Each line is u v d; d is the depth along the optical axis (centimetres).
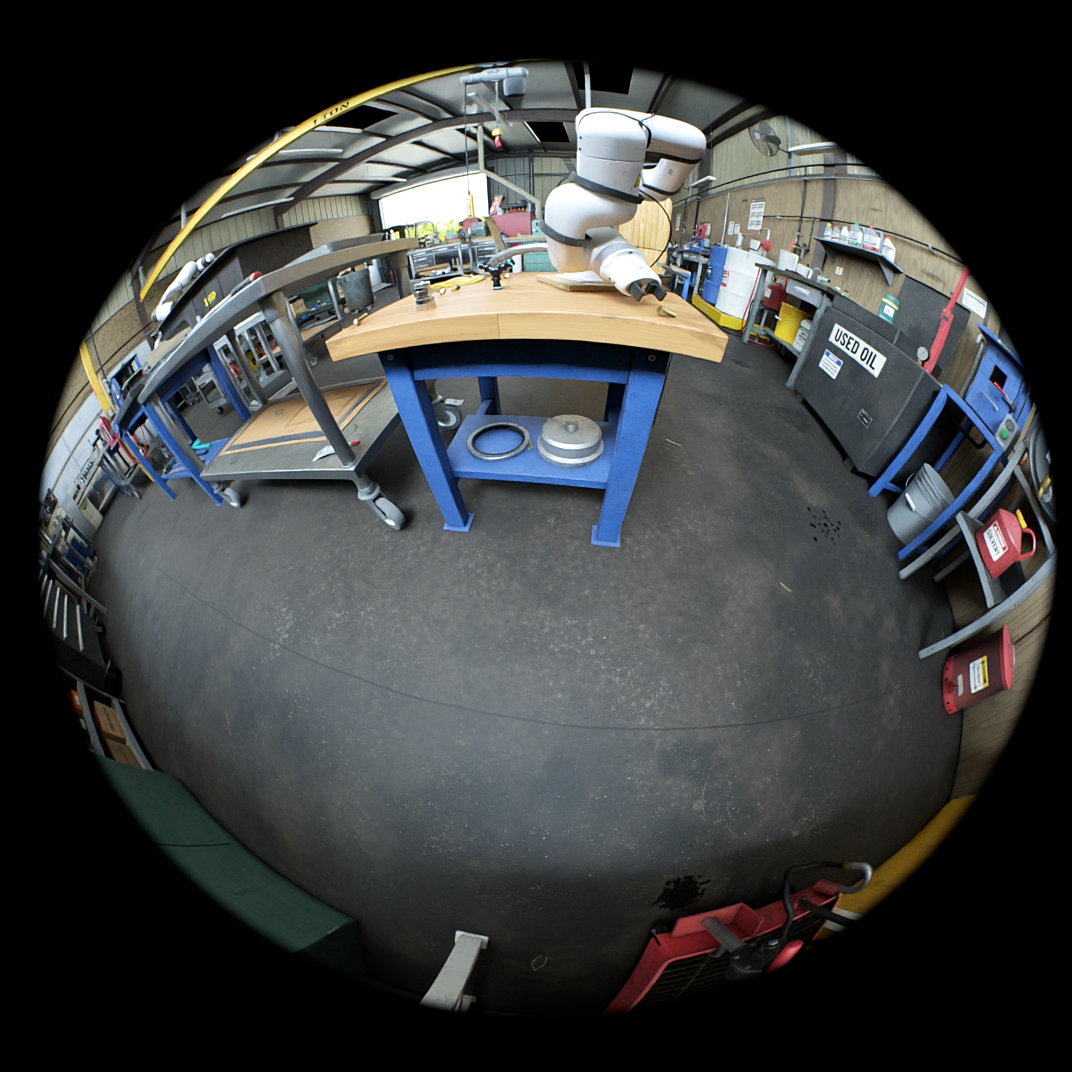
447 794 47.8
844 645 61.8
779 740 50.3
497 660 66.5
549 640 69.3
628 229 89.9
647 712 58.8
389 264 546.5
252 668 59.3
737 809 41.6
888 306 55.9
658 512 90.5
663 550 82.8
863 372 81.4
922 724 35.5
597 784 49.8
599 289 40.6
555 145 308.2
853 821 26.1
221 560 80.8
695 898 26.4
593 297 37.2
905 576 69.5
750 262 170.0
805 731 50.0
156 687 42.5
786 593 73.5
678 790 47.2
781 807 38.8
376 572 79.4
